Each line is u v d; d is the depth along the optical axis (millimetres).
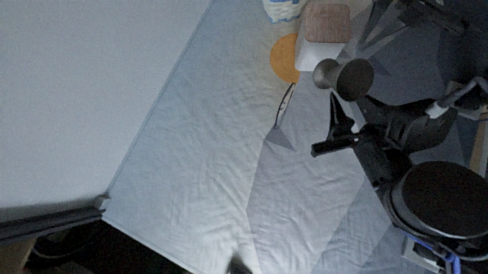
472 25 614
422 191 176
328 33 484
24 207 384
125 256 1240
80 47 363
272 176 560
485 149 1222
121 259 1237
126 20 428
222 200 555
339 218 524
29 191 381
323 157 561
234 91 623
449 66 591
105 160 534
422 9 258
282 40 649
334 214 527
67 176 444
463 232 157
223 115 608
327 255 507
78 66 373
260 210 542
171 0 527
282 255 515
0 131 305
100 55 405
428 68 594
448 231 161
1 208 348
